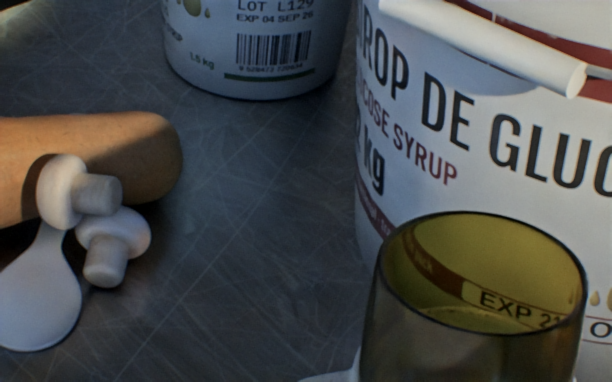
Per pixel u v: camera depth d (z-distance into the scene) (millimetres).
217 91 954
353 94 969
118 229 805
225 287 822
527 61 648
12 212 812
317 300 819
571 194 704
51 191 787
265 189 889
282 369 778
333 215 875
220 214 869
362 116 796
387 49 738
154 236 850
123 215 806
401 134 752
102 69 970
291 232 861
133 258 835
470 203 735
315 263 842
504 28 659
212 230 857
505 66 656
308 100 960
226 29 923
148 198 855
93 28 1005
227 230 858
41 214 796
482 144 711
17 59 972
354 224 870
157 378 767
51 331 777
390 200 783
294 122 941
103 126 837
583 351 762
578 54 657
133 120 846
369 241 827
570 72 640
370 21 752
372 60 760
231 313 807
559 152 692
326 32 943
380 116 767
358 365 672
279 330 800
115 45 992
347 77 983
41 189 790
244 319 804
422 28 674
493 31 657
